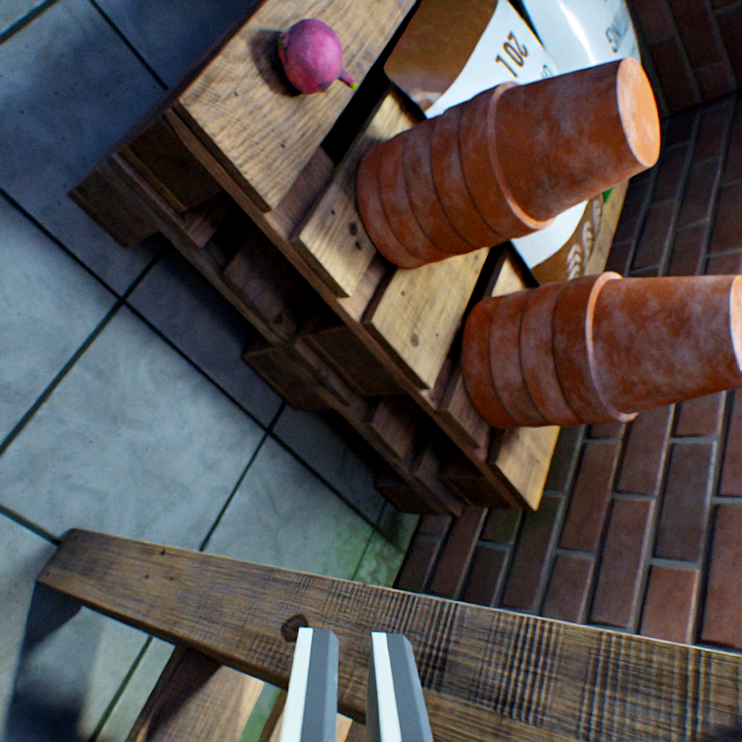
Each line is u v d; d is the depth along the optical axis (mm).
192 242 780
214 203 800
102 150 851
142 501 853
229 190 687
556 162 617
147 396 870
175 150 670
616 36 1150
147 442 865
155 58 920
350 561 1119
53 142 805
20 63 784
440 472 1079
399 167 723
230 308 978
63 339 796
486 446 977
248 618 464
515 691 306
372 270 820
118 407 840
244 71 667
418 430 1089
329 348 873
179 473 896
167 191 732
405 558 1229
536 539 1065
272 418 1022
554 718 286
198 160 670
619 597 914
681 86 1566
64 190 811
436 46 850
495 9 910
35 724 739
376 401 1001
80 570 689
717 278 731
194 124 628
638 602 896
